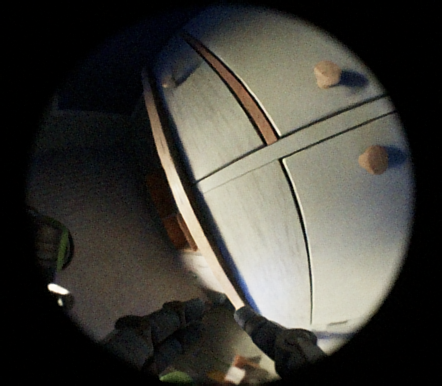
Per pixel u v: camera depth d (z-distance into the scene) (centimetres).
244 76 10.4
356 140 6.4
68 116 47.6
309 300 12.0
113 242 95.8
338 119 6.9
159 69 17.1
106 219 101.1
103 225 95.3
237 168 14.4
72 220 66.0
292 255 12.9
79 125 68.7
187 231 84.9
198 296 130.5
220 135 14.4
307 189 10.7
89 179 98.9
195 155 17.2
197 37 10.4
